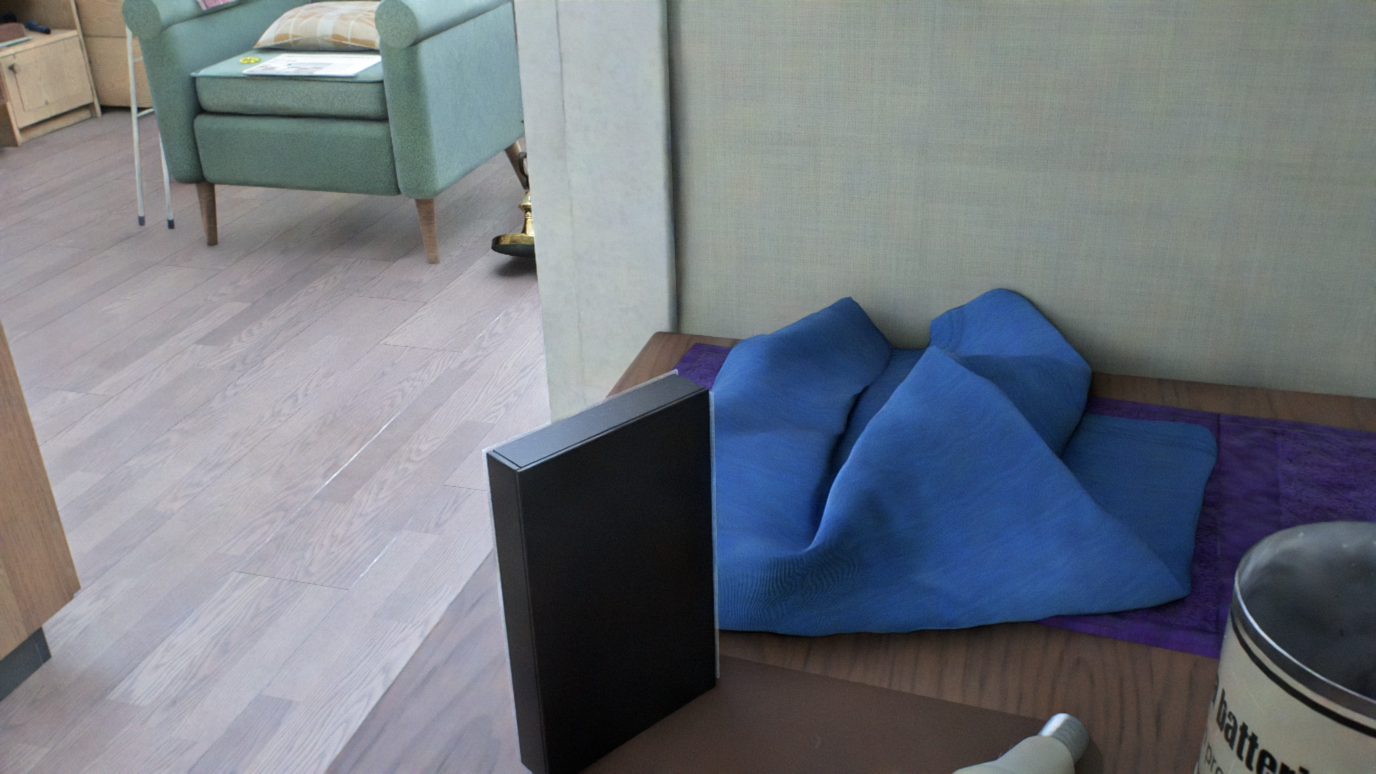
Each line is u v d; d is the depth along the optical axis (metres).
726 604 0.436
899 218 0.639
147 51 2.935
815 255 0.660
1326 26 0.546
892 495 0.463
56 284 2.988
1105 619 0.442
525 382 2.445
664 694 0.399
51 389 2.479
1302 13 0.547
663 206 0.660
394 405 2.374
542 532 0.340
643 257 0.676
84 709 1.630
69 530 2.016
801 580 0.436
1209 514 0.499
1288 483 0.517
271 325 2.731
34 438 1.632
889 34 0.600
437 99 2.860
